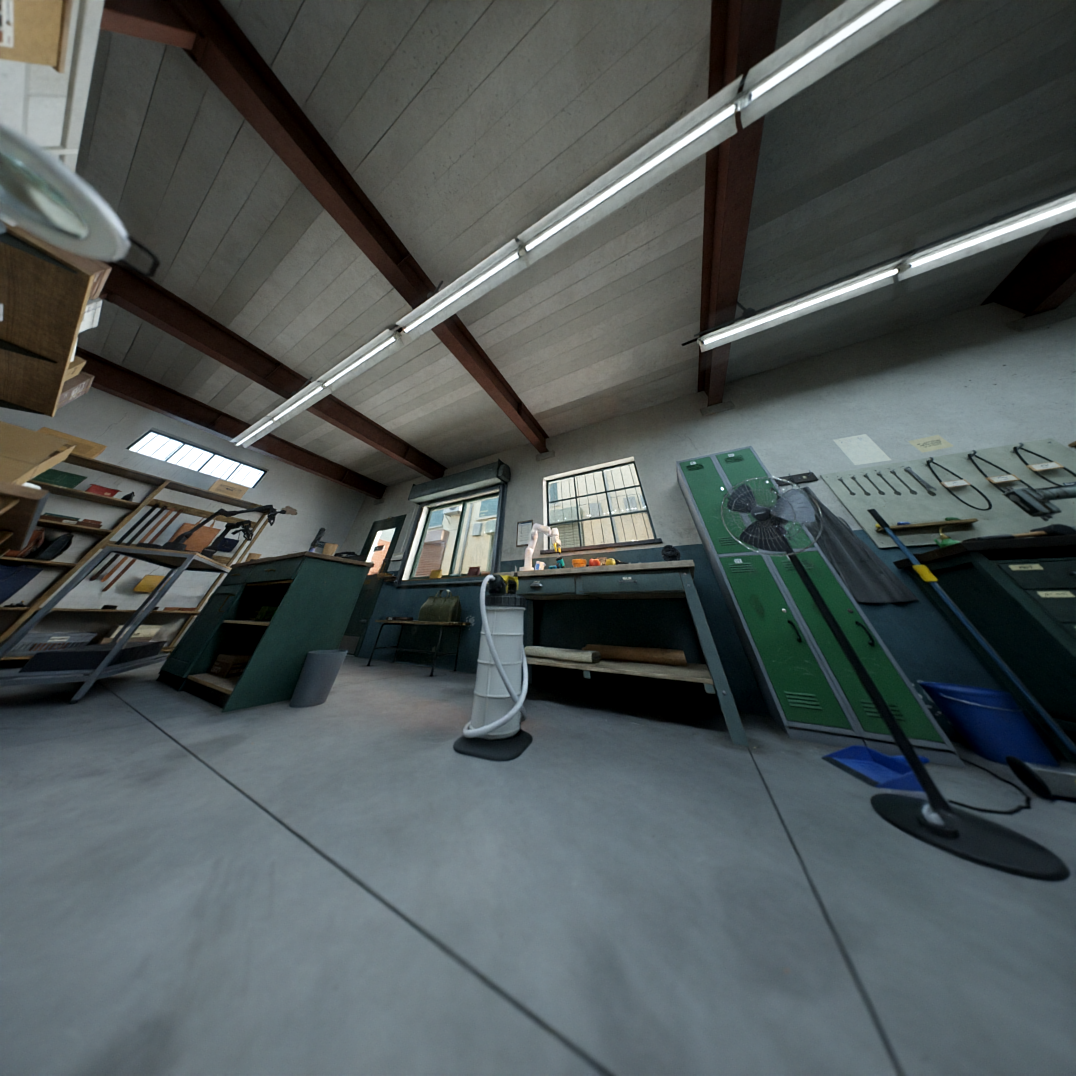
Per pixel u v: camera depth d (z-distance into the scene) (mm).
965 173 1584
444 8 1187
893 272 1687
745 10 1027
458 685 2118
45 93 890
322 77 1346
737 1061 332
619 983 400
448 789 840
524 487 3644
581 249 1948
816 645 1390
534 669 2300
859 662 927
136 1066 317
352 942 442
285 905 496
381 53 1285
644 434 3159
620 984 399
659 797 827
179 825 674
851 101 1374
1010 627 1208
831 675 1315
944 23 1192
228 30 1237
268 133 1316
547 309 2329
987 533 1560
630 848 638
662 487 2693
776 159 1551
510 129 1477
